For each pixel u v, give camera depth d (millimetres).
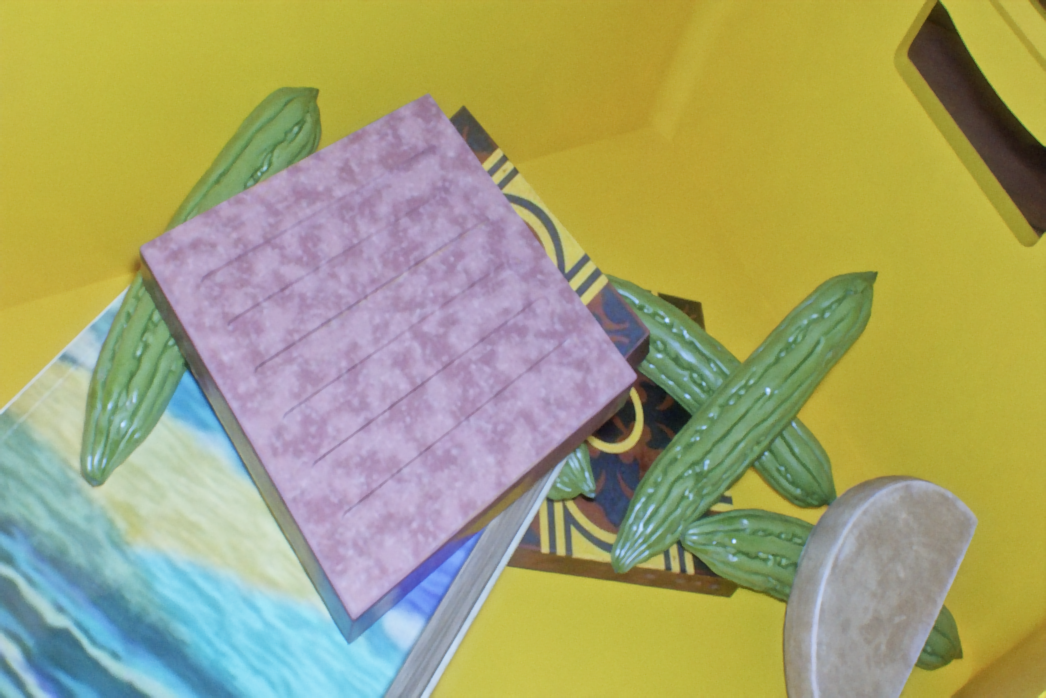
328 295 410
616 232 669
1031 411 542
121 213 500
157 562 384
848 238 619
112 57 439
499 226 451
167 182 504
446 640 401
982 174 550
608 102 683
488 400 406
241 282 403
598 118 688
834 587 504
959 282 563
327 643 368
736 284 684
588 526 528
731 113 679
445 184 455
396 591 365
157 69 456
